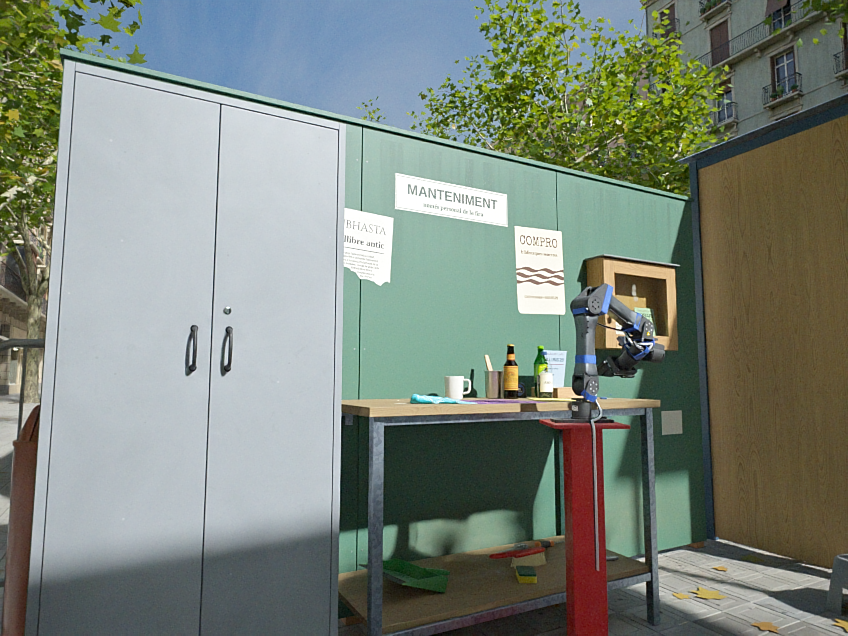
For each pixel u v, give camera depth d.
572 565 1.668
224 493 1.526
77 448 1.374
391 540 2.230
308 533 1.626
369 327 2.263
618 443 2.870
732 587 2.535
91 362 1.404
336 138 1.775
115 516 1.400
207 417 1.523
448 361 2.427
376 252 2.306
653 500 2.193
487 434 2.492
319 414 1.672
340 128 1.784
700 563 2.862
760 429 3.068
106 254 1.440
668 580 2.621
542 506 2.603
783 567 2.805
